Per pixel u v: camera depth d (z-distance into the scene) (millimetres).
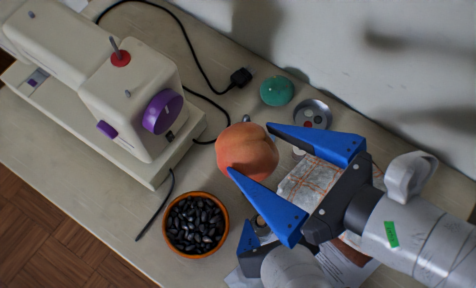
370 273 785
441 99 723
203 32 992
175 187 853
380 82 786
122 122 620
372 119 902
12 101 930
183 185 854
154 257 802
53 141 893
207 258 800
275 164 551
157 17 1009
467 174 854
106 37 667
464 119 729
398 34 664
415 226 397
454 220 398
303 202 791
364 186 450
